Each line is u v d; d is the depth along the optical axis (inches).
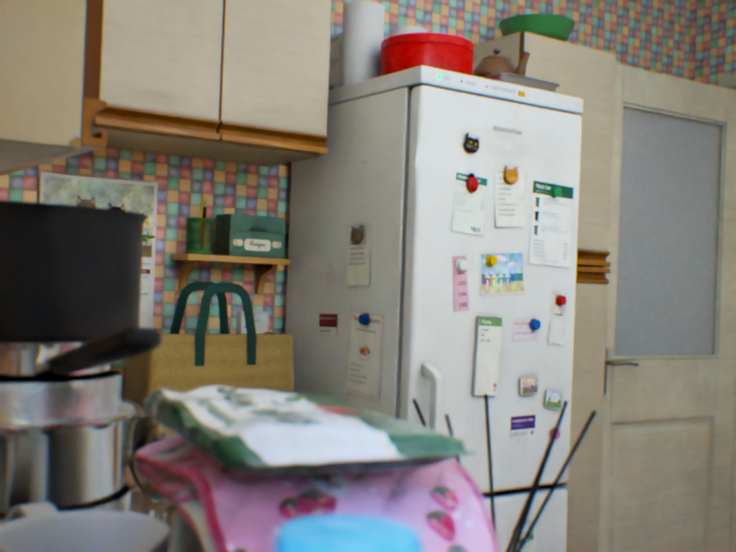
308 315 100.28
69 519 25.64
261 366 92.99
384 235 89.49
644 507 128.21
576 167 97.31
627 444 126.17
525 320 93.47
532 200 93.74
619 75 124.01
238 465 19.87
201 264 99.87
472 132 89.09
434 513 22.29
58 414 28.40
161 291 97.34
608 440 123.97
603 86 115.07
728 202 136.81
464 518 22.58
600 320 115.48
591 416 29.39
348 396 93.55
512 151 92.10
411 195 86.26
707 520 135.95
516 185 92.45
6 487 27.58
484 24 122.17
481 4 121.81
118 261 29.50
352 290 93.61
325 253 97.93
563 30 114.92
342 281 95.14
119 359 24.80
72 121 37.50
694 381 133.31
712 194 135.76
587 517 114.74
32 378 28.30
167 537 23.61
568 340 97.07
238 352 91.63
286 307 104.13
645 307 128.38
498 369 90.93
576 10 131.95
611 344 123.99
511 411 92.61
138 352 24.00
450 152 87.59
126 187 94.68
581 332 113.58
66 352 26.62
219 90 86.94
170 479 25.34
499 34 123.70
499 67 98.78
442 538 21.69
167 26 83.91
